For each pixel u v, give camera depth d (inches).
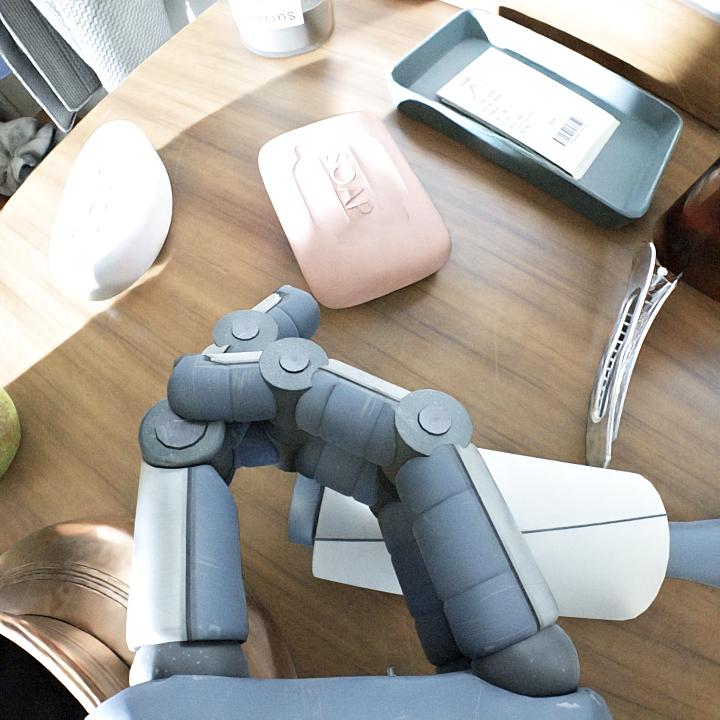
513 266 7.23
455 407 2.99
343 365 3.15
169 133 8.31
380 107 8.37
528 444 6.34
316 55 8.95
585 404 6.51
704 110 8.11
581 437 6.35
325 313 7.01
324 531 4.21
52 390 6.67
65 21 10.61
